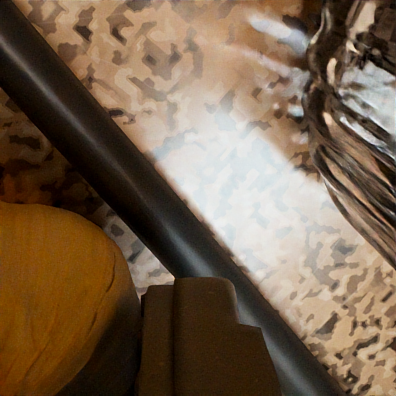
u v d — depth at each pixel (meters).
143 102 0.112
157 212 0.105
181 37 0.109
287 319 0.137
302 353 0.127
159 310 0.079
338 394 0.134
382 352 0.147
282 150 0.122
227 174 0.121
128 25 0.106
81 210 0.116
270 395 0.064
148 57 0.109
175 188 0.119
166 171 0.118
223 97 0.115
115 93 0.110
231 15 0.110
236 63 0.113
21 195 0.113
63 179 0.113
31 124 0.108
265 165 0.122
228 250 0.127
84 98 0.096
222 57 0.112
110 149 0.099
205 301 0.080
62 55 0.105
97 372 0.086
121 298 0.091
